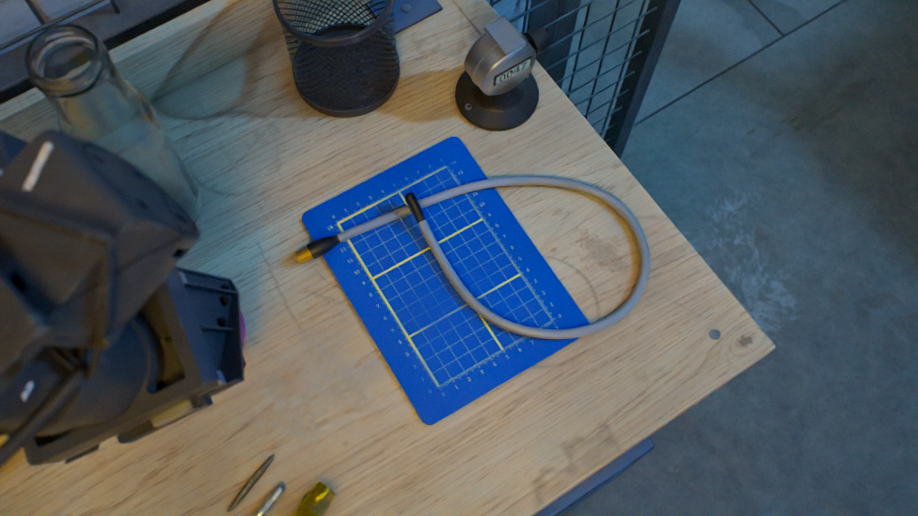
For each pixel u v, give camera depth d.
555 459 0.575
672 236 0.636
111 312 0.345
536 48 0.639
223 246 0.633
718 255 1.625
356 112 0.667
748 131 1.725
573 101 1.751
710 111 1.742
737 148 1.710
